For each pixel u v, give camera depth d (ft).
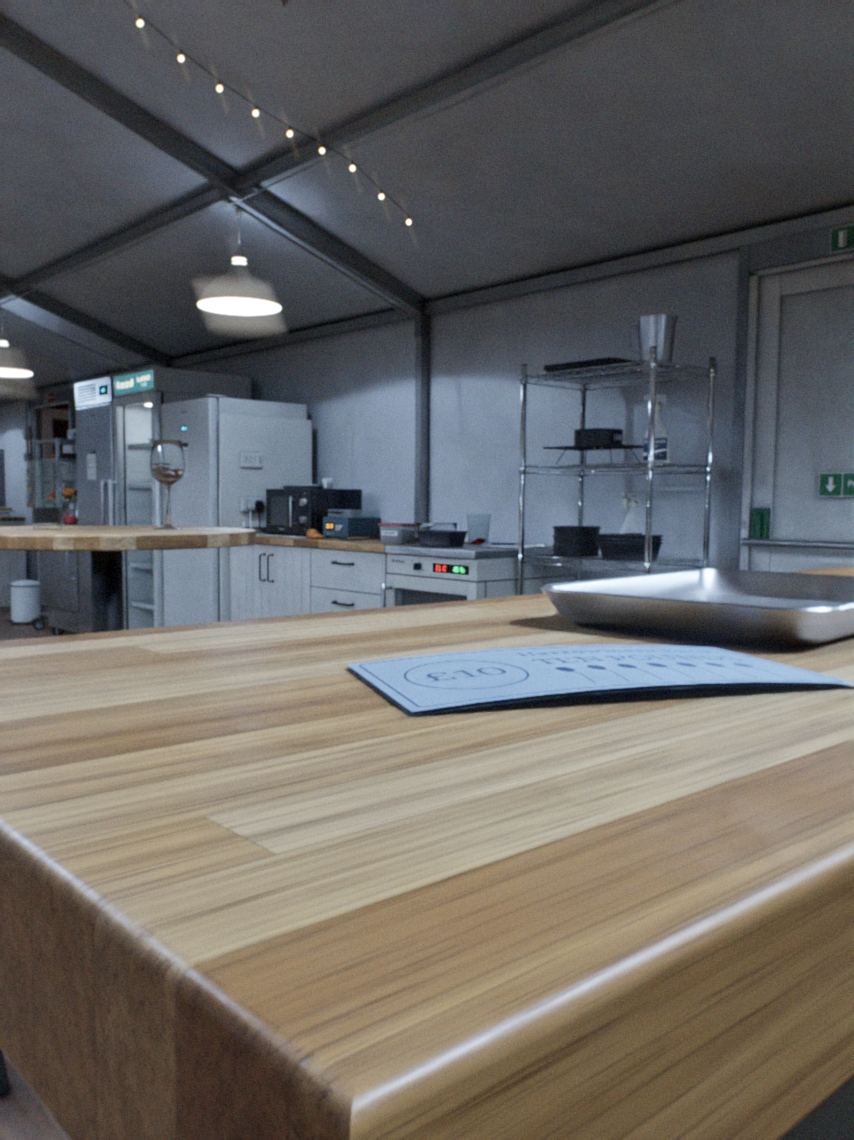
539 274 15.183
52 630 25.685
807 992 0.449
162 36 11.749
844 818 0.523
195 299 19.979
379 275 16.453
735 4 9.065
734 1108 0.411
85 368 27.684
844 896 0.469
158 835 0.488
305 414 19.653
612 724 0.737
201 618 18.830
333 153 13.325
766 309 12.303
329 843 0.478
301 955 0.361
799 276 11.960
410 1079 0.289
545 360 15.264
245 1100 0.314
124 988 0.383
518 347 15.668
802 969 0.444
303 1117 0.288
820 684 0.889
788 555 12.233
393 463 18.201
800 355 12.033
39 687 0.864
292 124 12.886
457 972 0.349
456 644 1.139
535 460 15.514
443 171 12.998
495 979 0.344
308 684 0.887
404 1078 0.288
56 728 0.712
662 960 0.370
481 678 0.865
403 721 0.742
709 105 10.438
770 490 12.373
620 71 10.314
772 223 12.275
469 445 16.616
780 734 0.710
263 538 17.354
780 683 0.877
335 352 19.433
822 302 11.794
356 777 0.592
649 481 11.804
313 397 20.077
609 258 14.139
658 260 13.452
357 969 0.351
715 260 12.927
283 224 15.147
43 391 31.157
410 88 11.513
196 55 11.928
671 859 0.461
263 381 21.499
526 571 13.827
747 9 9.084
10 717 0.746
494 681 0.850
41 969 0.454
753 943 0.413
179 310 20.875
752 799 0.555
